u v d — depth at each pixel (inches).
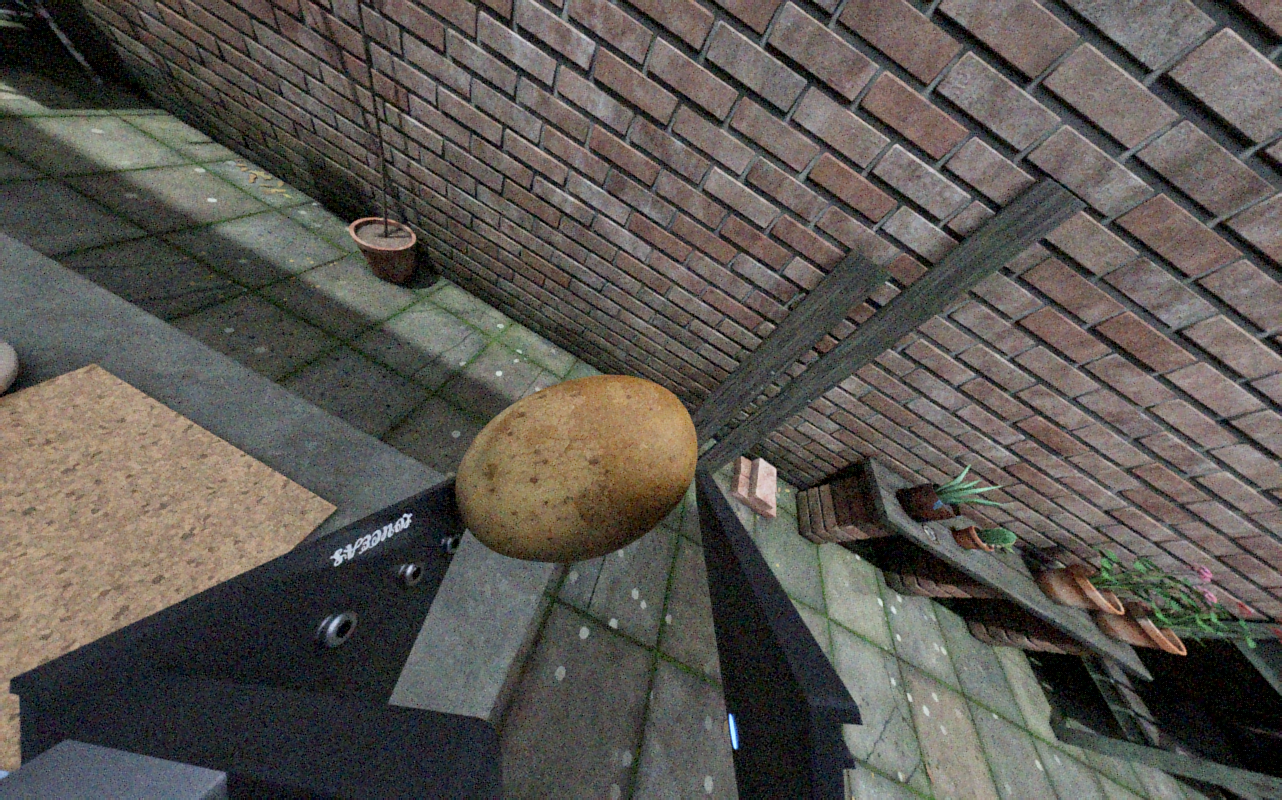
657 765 31.20
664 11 25.22
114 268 37.43
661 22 25.70
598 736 30.69
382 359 44.32
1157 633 43.10
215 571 6.59
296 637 2.08
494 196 42.72
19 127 42.74
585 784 28.50
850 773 37.72
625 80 29.06
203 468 7.43
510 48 30.59
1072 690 62.10
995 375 35.09
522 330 58.80
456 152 40.17
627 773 30.01
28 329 7.71
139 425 7.42
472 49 31.80
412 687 6.85
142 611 5.95
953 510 42.81
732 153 30.02
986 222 26.19
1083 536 46.07
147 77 50.92
